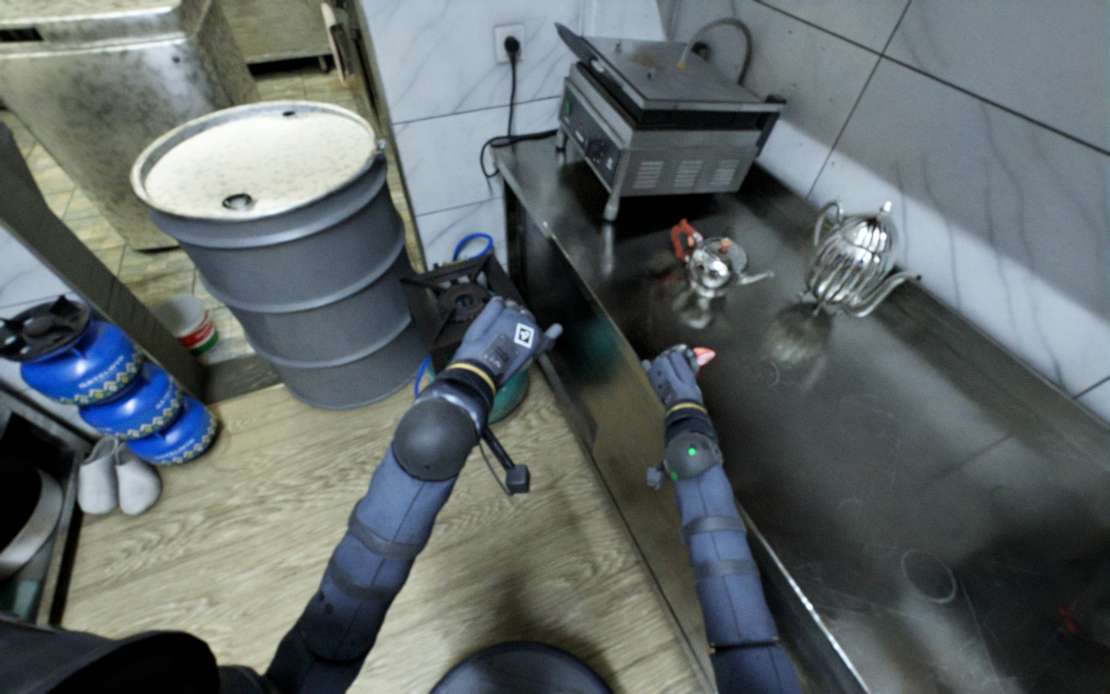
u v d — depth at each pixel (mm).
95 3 1688
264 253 1161
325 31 3474
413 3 1082
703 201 1151
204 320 1830
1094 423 702
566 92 1176
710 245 888
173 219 1098
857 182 943
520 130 1421
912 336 877
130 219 2120
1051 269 705
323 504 1511
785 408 770
